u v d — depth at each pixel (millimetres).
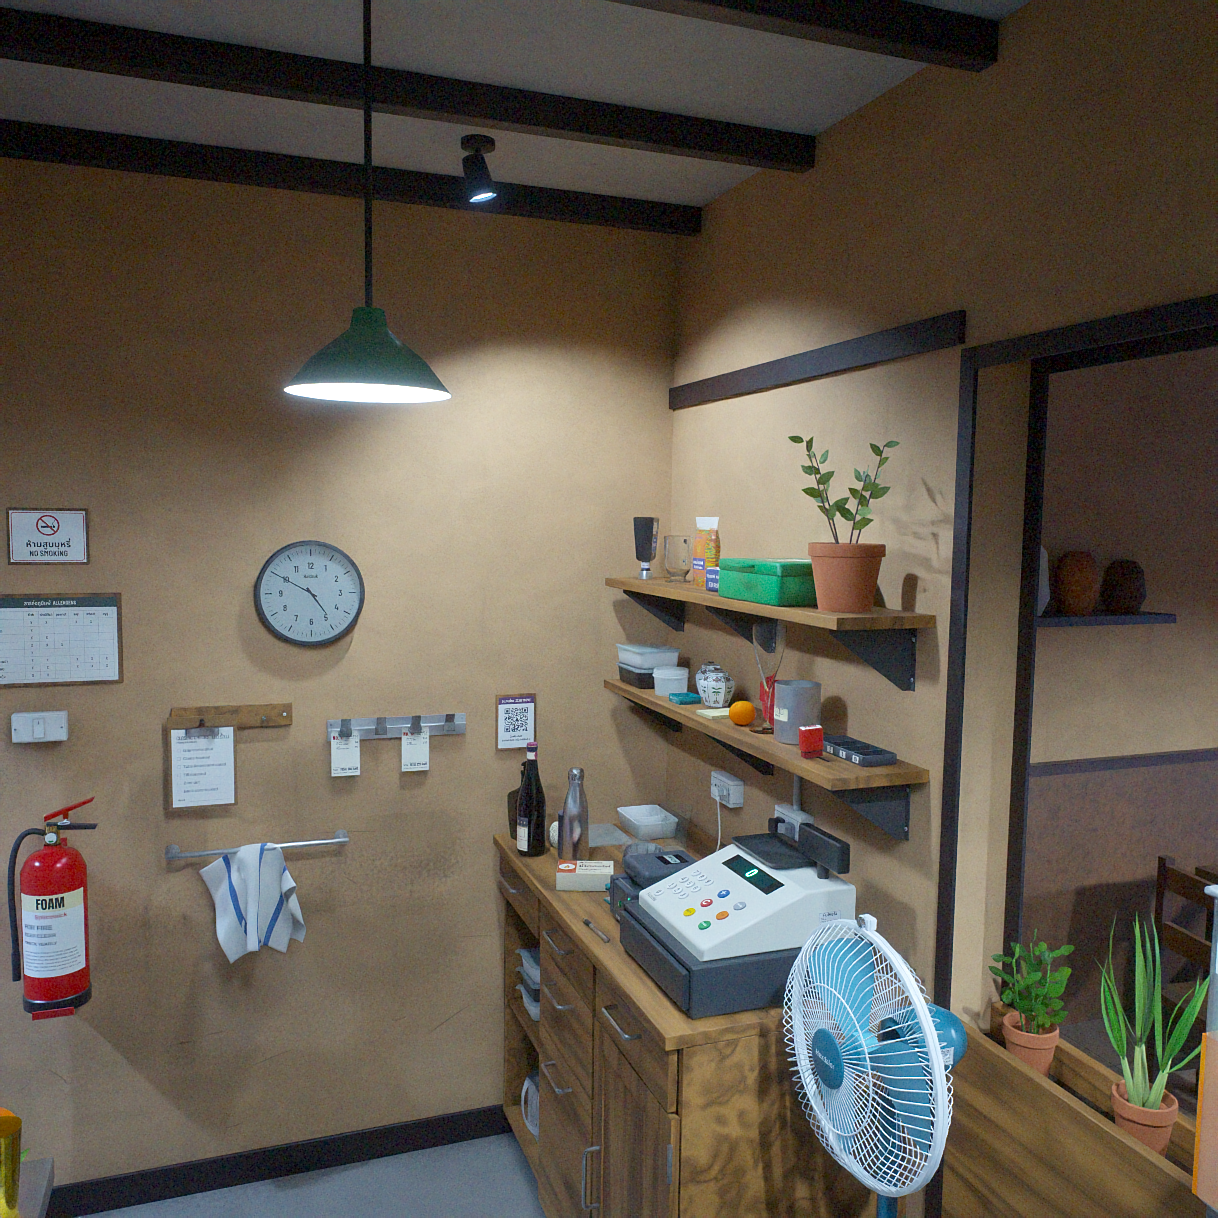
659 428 3148
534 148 2497
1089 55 1643
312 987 2934
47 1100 2722
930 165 2010
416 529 2924
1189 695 3986
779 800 2597
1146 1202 1579
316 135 2431
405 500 2907
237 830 2828
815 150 2390
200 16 1854
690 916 2082
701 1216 1939
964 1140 1967
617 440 3106
